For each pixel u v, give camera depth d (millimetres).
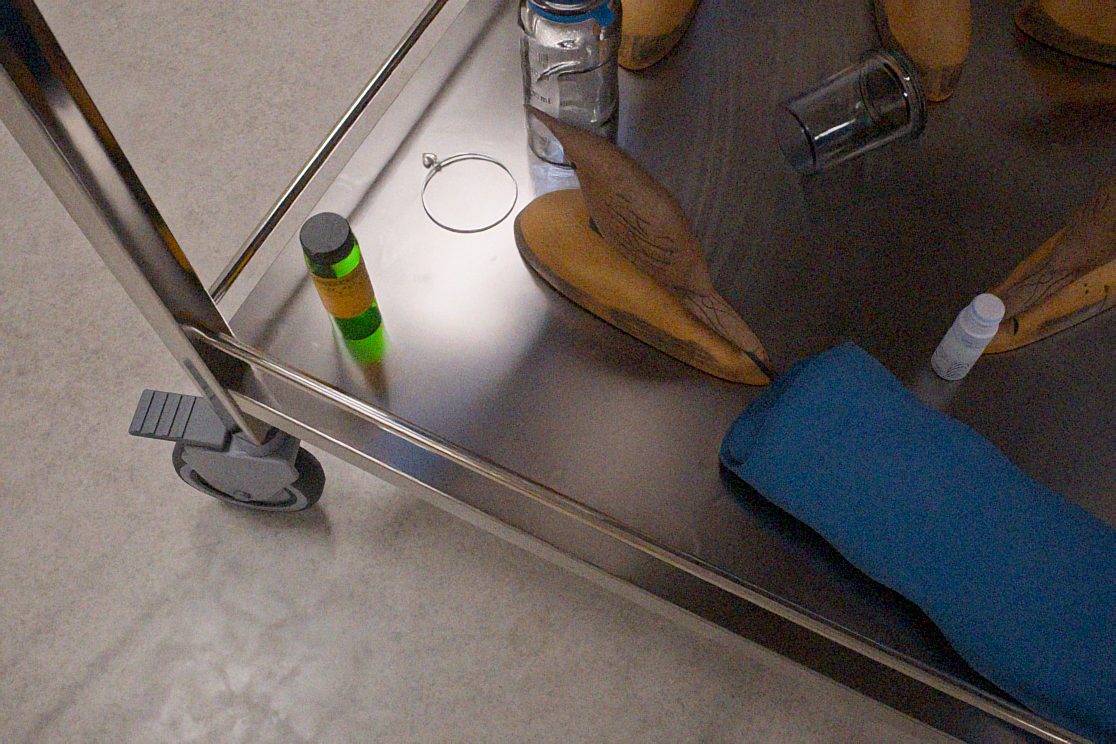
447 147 740
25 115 421
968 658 547
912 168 725
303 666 829
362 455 633
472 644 835
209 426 752
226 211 1038
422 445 578
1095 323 665
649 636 835
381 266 694
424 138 745
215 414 757
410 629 841
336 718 809
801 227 703
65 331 977
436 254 698
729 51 778
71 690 822
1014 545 547
